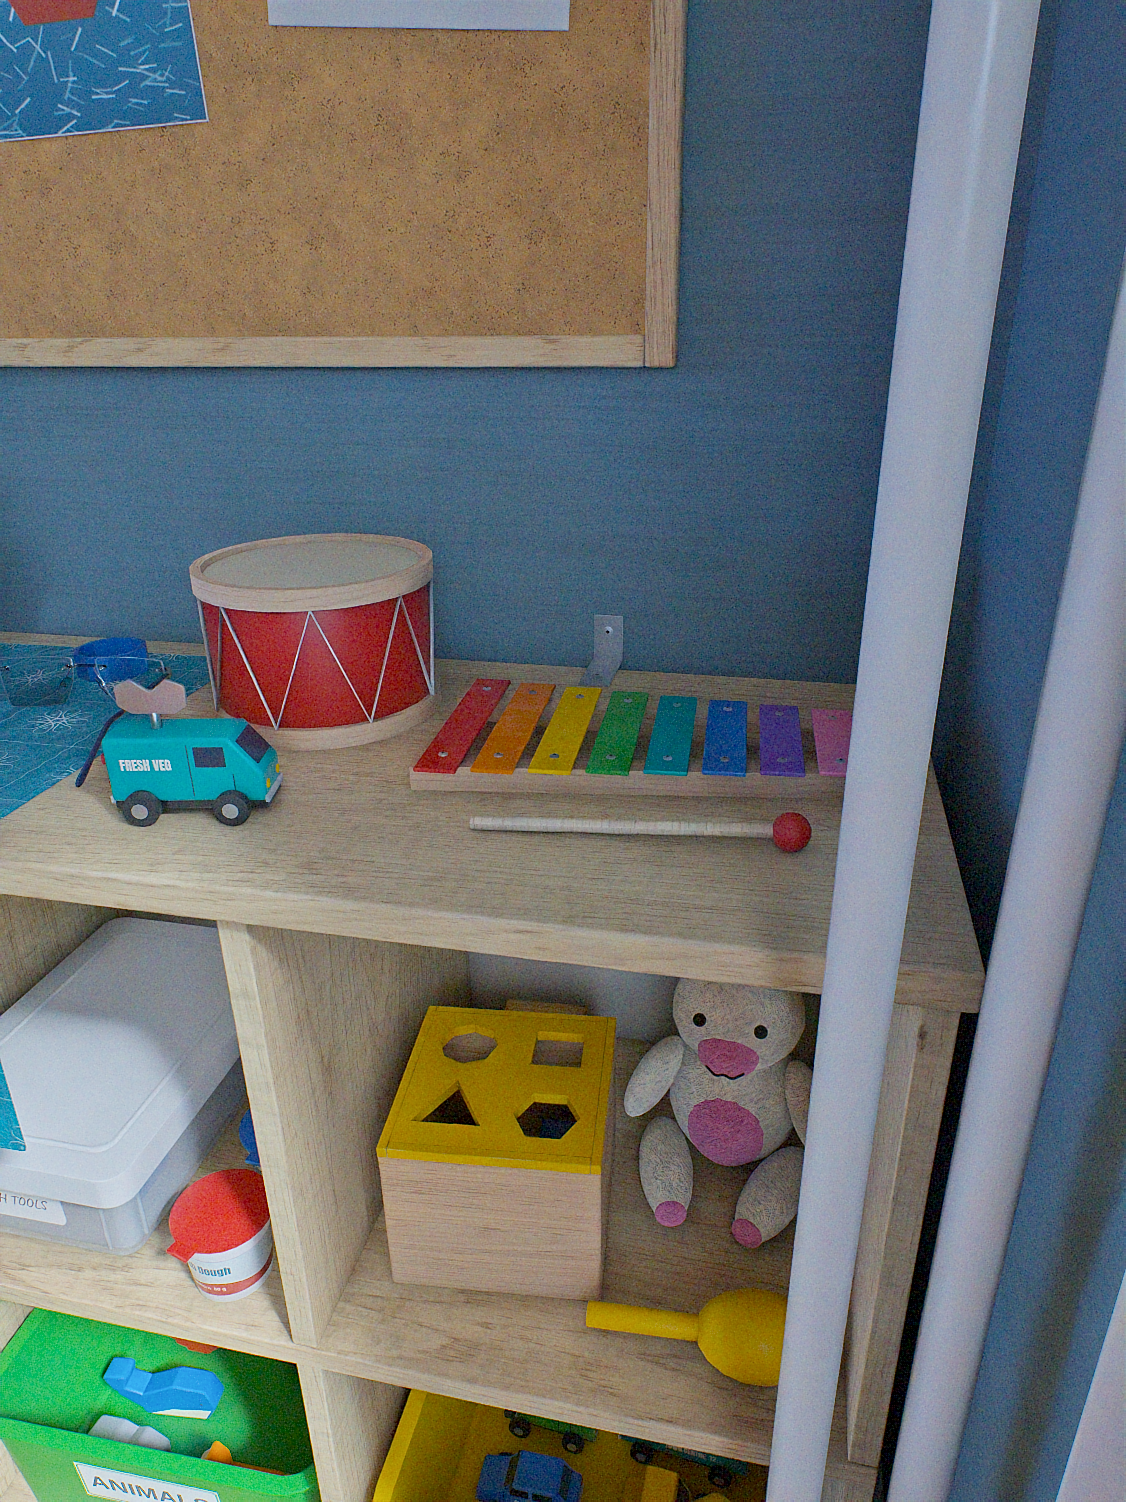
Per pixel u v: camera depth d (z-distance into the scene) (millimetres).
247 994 566
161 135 742
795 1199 756
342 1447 744
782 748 625
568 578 825
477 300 740
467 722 669
